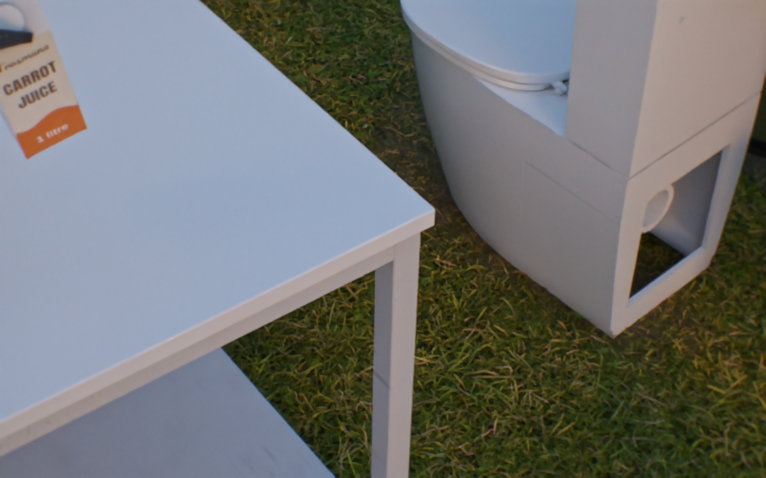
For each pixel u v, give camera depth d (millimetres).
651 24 2075
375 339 1665
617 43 2149
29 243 1470
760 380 2499
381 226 1496
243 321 1446
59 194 1526
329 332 2574
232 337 1450
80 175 1549
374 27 3267
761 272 2701
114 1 1796
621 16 2115
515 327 2588
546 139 2389
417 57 2650
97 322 1390
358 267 1512
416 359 2527
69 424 2116
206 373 2196
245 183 1543
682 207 2702
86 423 2118
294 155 1578
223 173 1554
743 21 2267
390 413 1720
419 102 3066
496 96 2440
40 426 1349
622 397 2471
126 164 1563
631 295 2651
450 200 2834
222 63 1700
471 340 2548
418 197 1530
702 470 2354
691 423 2429
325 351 2538
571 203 2422
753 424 2412
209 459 2074
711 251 2679
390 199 1527
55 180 1543
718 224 2634
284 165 1565
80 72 1685
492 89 2446
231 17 3290
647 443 2396
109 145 1587
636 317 2596
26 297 1413
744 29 2285
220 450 2087
